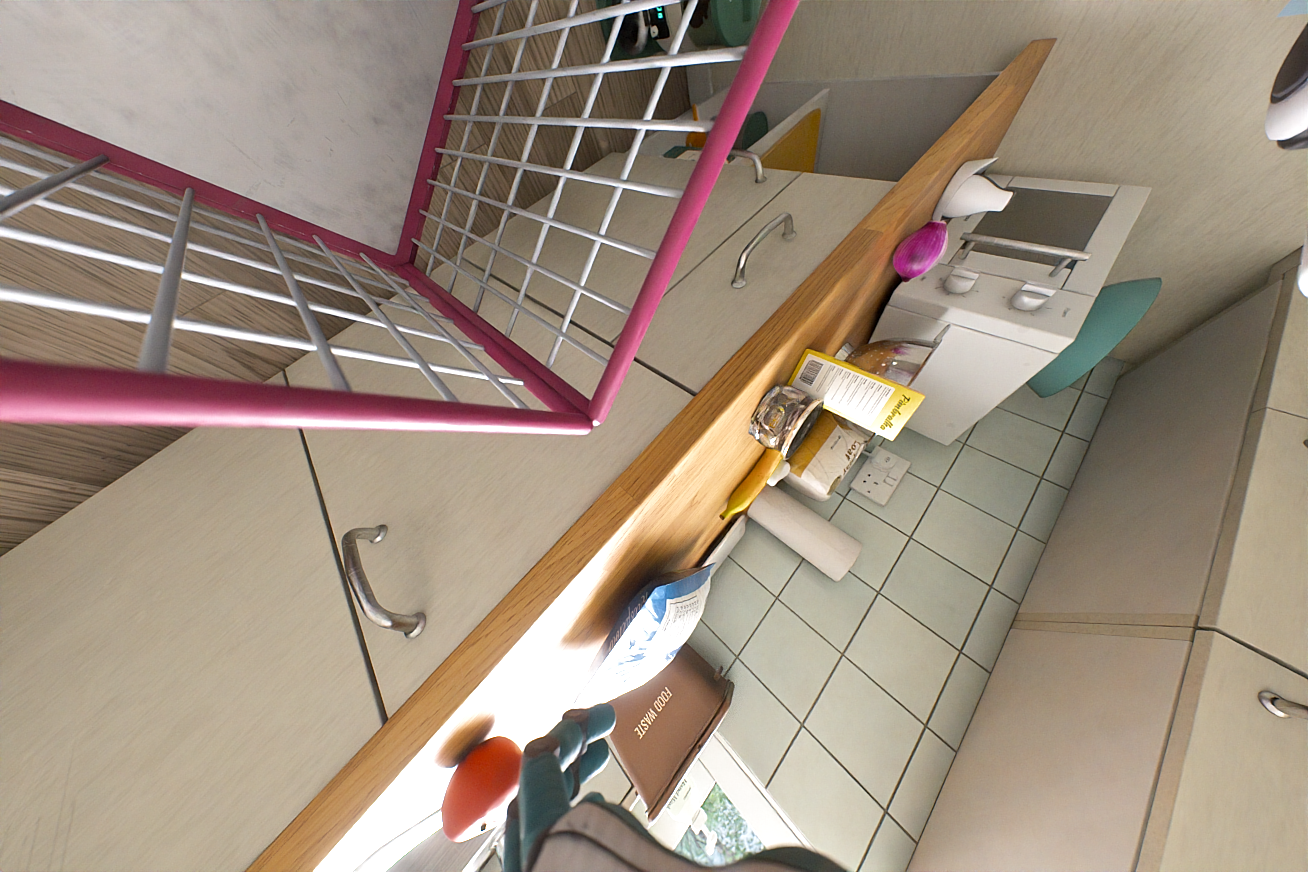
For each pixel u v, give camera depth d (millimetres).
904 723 575
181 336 585
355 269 704
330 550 354
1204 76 517
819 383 403
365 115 301
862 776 553
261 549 377
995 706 535
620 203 658
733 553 784
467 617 283
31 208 445
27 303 474
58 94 209
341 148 301
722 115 153
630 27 836
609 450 344
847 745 576
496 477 357
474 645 249
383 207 340
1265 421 441
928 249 448
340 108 289
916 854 497
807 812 545
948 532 711
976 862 417
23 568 455
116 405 69
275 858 207
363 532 328
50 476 560
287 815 236
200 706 293
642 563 369
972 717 562
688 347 399
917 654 618
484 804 246
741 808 691
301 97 272
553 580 262
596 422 193
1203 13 486
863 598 682
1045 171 692
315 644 301
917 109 740
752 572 753
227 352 633
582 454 348
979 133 507
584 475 334
